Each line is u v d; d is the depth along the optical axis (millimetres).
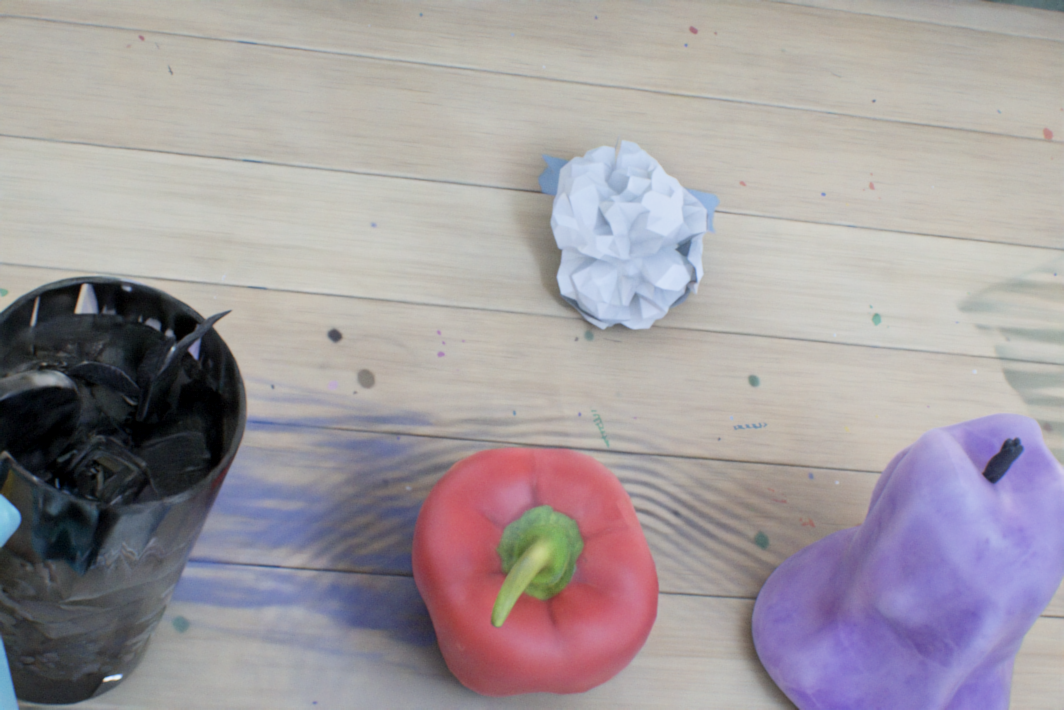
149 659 888
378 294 997
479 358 994
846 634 922
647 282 1001
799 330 1045
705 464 996
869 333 1054
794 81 1118
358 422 963
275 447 947
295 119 1032
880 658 918
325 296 990
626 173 1006
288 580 919
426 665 916
